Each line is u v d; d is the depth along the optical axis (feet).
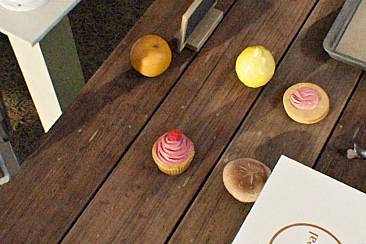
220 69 3.543
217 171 3.169
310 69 3.531
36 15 4.050
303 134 3.284
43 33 3.970
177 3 3.847
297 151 3.226
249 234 2.694
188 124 3.334
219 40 3.667
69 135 3.311
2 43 7.688
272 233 2.694
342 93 3.430
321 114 3.293
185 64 3.570
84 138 3.299
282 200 2.783
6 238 2.985
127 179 3.152
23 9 4.057
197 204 3.066
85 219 3.032
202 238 2.964
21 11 4.073
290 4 3.821
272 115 3.357
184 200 3.078
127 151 3.248
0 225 3.024
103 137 3.300
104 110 3.399
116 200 3.086
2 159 2.109
